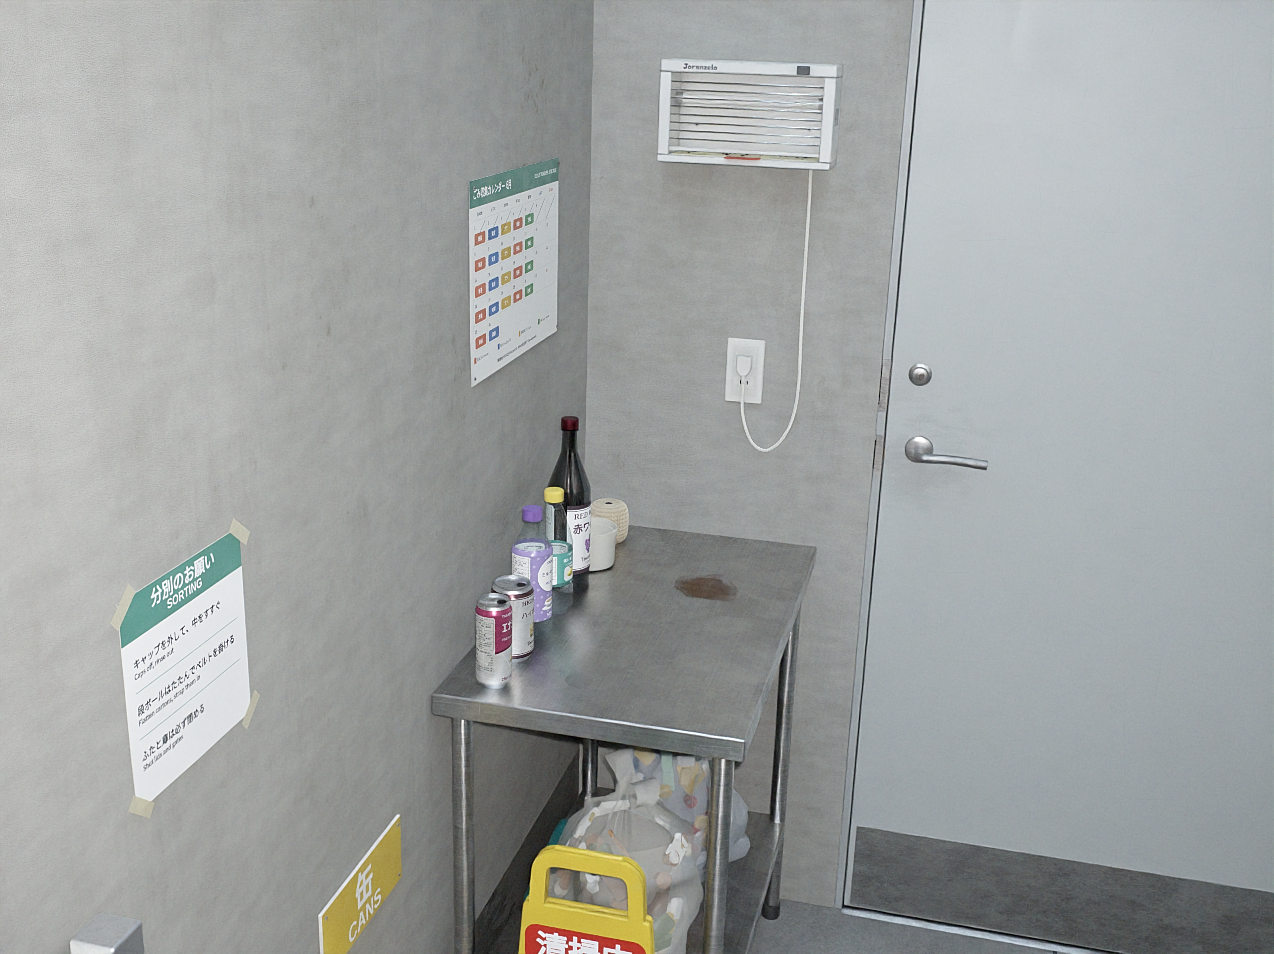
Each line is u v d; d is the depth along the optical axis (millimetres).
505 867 2467
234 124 1329
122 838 1270
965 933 2788
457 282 1941
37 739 1134
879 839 2789
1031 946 2757
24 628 1103
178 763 1345
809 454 2584
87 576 1177
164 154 1221
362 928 1833
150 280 1221
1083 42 2263
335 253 1565
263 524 1468
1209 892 2646
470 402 2042
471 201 1953
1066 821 2677
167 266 1244
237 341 1376
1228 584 2465
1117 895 2695
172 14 1211
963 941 2767
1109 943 2730
